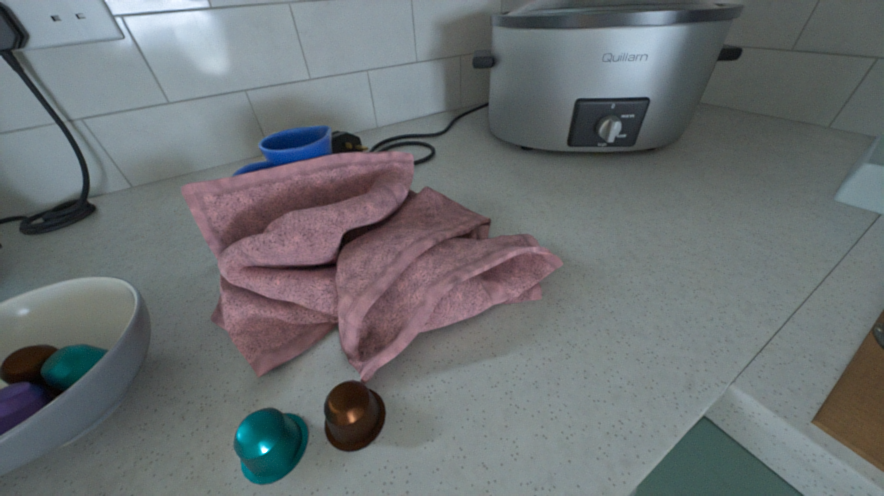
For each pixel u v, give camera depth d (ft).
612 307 0.783
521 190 1.265
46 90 1.196
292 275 0.747
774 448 0.589
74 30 1.138
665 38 1.119
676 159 1.413
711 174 1.288
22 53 1.119
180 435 0.598
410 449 0.560
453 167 1.468
